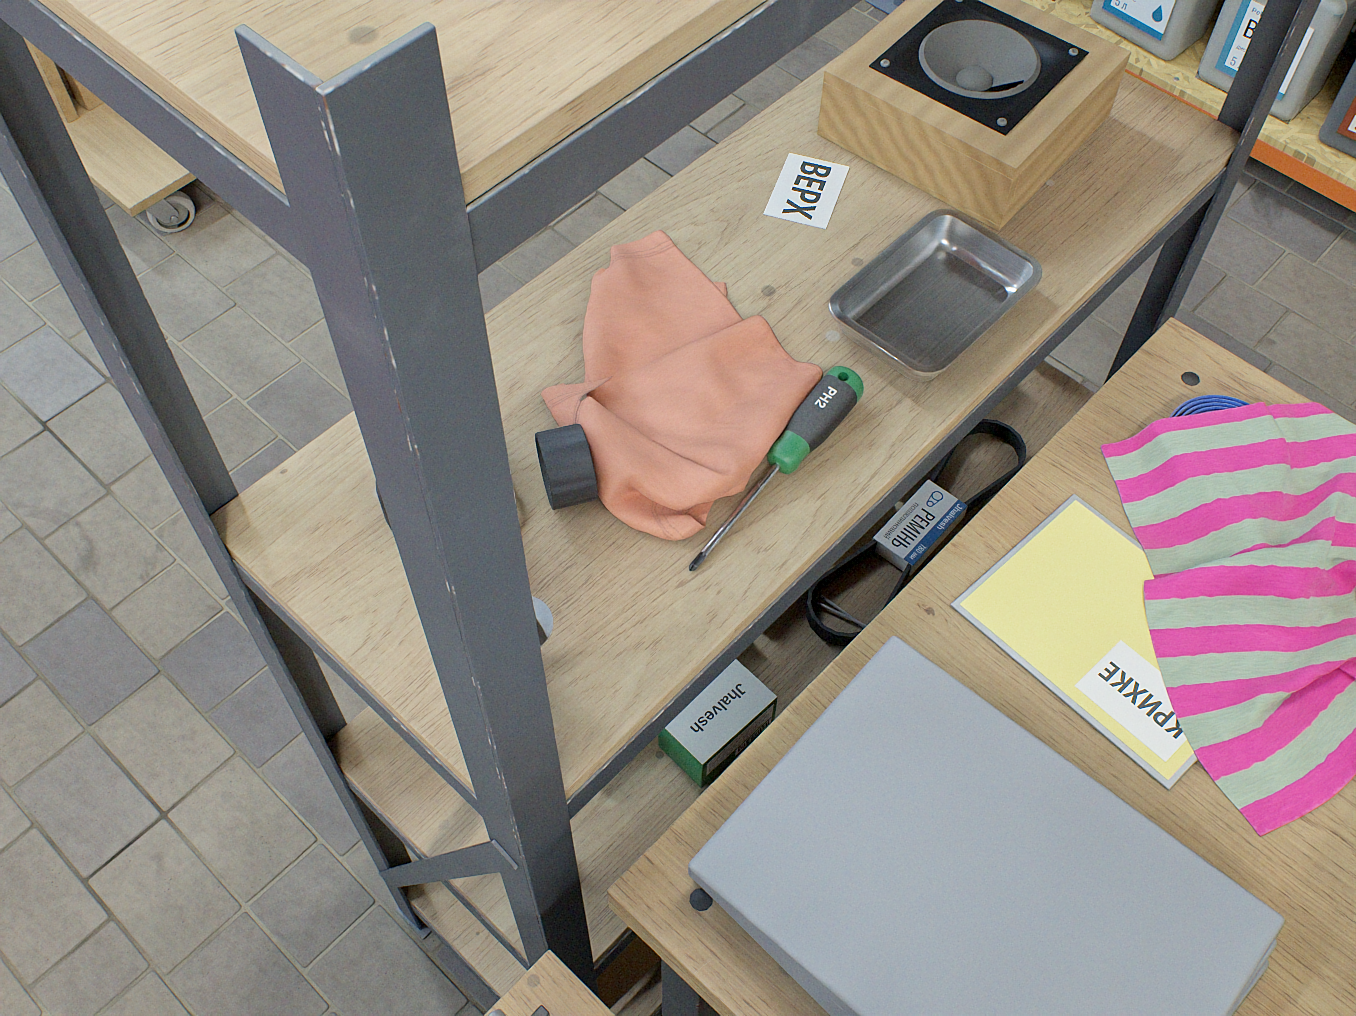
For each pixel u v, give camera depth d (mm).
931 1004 798
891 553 1410
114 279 788
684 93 492
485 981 1585
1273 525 1037
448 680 692
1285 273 2370
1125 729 958
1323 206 2463
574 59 459
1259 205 2463
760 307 1090
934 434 1020
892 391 1042
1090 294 1115
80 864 1768
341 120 368
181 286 2337
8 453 2139
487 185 442
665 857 908
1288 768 945
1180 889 837
